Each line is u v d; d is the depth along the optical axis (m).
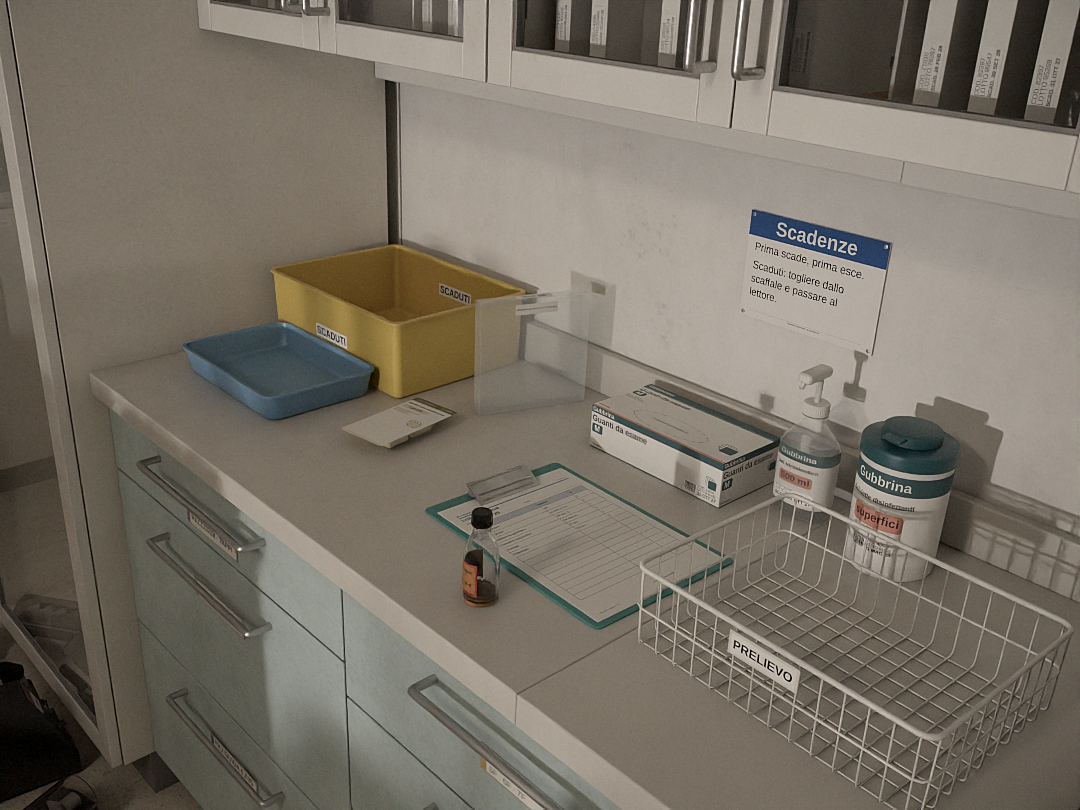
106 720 1.996
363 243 2.036
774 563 1.280
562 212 1.739
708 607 1.029
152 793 2.127
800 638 1.155
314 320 1.809
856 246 1.354
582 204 1.701
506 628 1.152
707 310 1.565
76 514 1.822
